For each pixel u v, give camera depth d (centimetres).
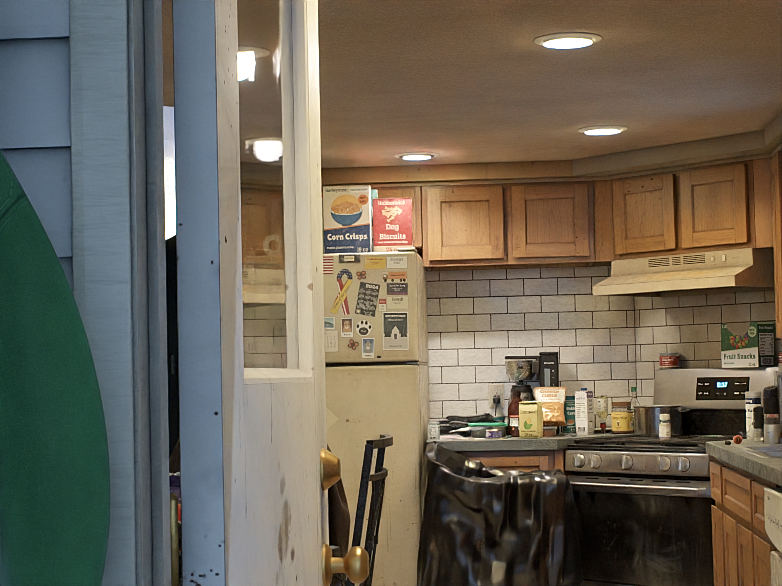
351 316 675.2
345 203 688.9
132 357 149.3
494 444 686.0
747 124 623.1
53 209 150.0
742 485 531.3
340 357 674.8
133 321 149.7
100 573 143.1
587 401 716.1
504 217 723.9
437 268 755.3
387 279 674.5
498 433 696.2
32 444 142.1
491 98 551.0
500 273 752.8
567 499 652.2
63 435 140.7
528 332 750.5
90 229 149.1
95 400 140.4
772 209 648.4
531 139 650.2
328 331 675.4
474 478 651.1
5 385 142.2
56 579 142.3
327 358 675.2
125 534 148.0
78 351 139.9
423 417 698.0
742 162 664.7
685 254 683.7
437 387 752.7
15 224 140.9
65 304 139.9
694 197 681.6
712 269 669.8
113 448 148.3
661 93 548.7
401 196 726.0
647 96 554.1
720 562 602.8
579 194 719.5
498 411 749.9
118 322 148.9
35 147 150.3
